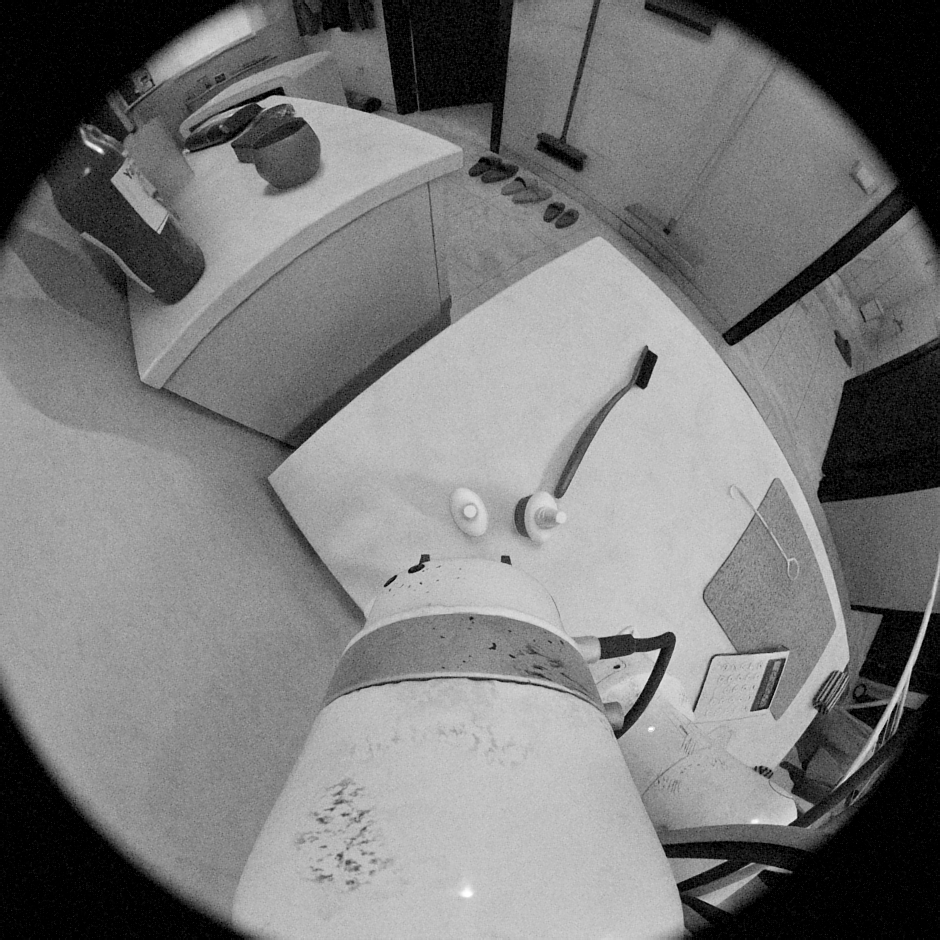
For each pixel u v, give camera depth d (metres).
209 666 0.119
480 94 1.372
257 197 0.213
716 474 0.330
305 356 0.364
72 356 0.110
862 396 0.949
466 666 0.056
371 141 0.224
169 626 0.112
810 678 0.281
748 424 0.340
